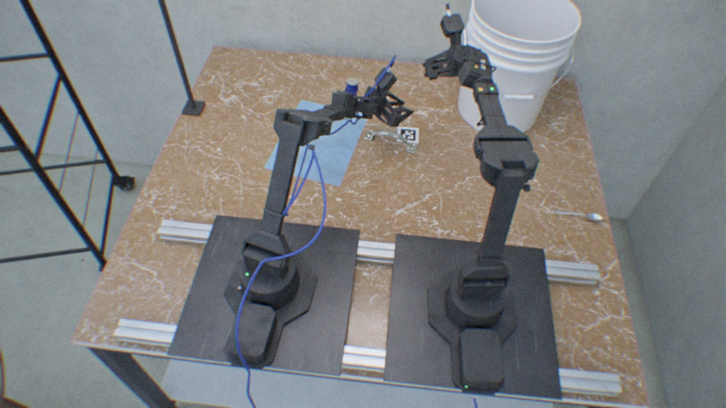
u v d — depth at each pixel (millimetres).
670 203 2076
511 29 1621
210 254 1266
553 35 1546
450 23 1195
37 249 2255
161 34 1949
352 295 1260
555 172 1535
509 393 1076
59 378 1907
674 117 1959
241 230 1314
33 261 2216
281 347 1124
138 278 1269
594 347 1194
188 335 1134
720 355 1651
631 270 2286
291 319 1158
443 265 1268
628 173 2224
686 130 2000
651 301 2136
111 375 1922
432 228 1393
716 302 1706
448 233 1384
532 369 1110
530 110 1548
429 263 1270
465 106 1625
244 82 1748
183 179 1473
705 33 1674
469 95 1578
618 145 2106
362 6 1759
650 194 2251
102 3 1870
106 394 1878
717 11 1611
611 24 1695
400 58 1907
